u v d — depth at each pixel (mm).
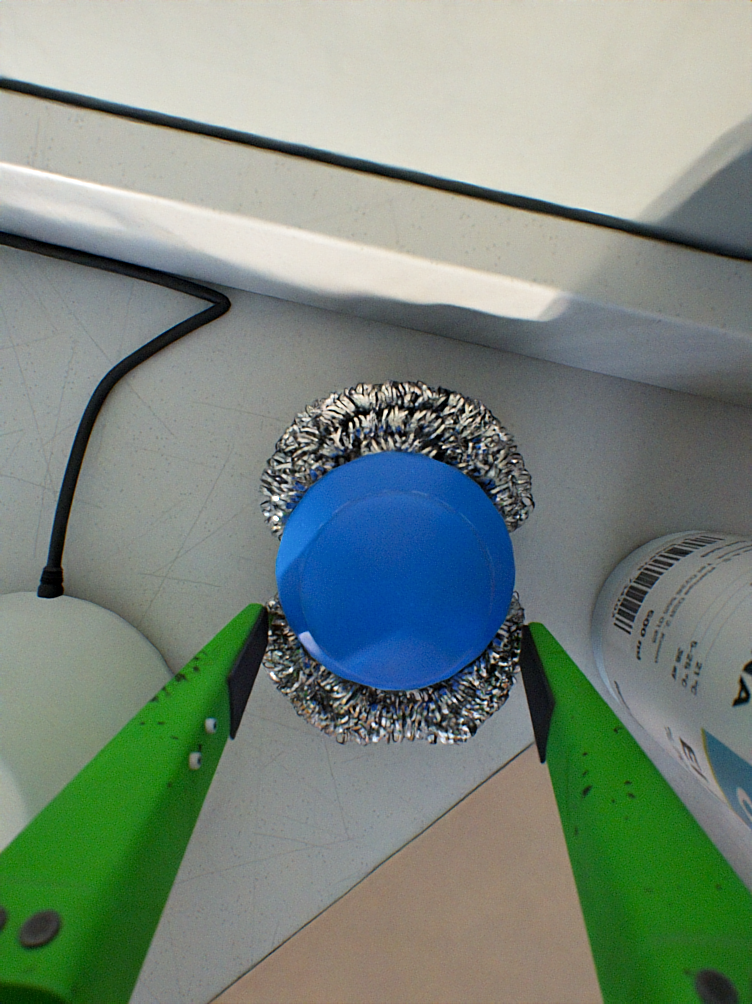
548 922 194
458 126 122
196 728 117
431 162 138
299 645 162
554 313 155
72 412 204
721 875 90
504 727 203
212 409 204
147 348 200
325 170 143
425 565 124
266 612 162
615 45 93
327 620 127
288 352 203
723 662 124
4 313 204
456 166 137
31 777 155
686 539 181
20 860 86
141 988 206
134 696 181
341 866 205
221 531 204
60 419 205
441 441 172
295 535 158
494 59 102
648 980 78
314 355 203
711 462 202
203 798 120
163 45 119
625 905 87
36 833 91
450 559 125
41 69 137
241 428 204
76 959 76
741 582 135
